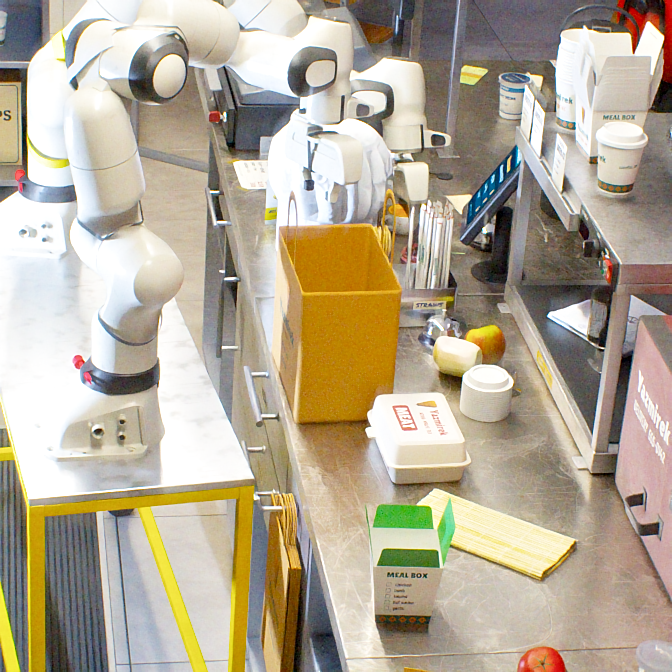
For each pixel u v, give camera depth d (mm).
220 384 4712
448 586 2865
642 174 3310
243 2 3783
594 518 3054
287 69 3350
